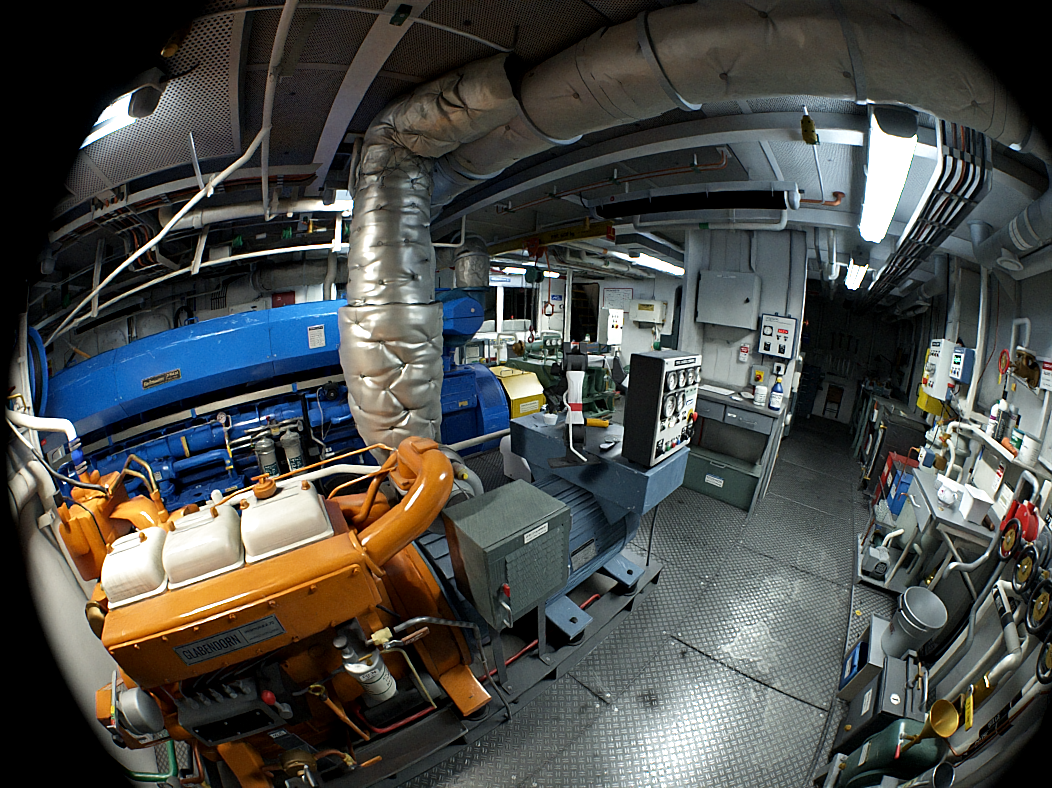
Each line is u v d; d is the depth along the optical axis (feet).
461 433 10.262
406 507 2.307
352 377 3.221
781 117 2.173
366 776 1.797
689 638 4.509
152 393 2.818
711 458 8.617
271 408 5.697
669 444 4.128
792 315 6.931
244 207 2.959
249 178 2.292
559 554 2.894
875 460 7.977
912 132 0.898
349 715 2.280
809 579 5.419
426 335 3.415
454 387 9.221
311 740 1.976
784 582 5.459
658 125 3.179
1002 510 1.764
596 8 1.194
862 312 12.611
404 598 2.785
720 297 7.368
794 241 6.297
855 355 14.934
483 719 2.847
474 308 7.753
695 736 2.912
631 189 5.810
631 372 3.790
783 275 6.791
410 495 2.350
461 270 8.094
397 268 3.043
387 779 2.062
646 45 1.253
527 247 9.435
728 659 4.027
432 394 3.738
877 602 4.366
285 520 1.976
